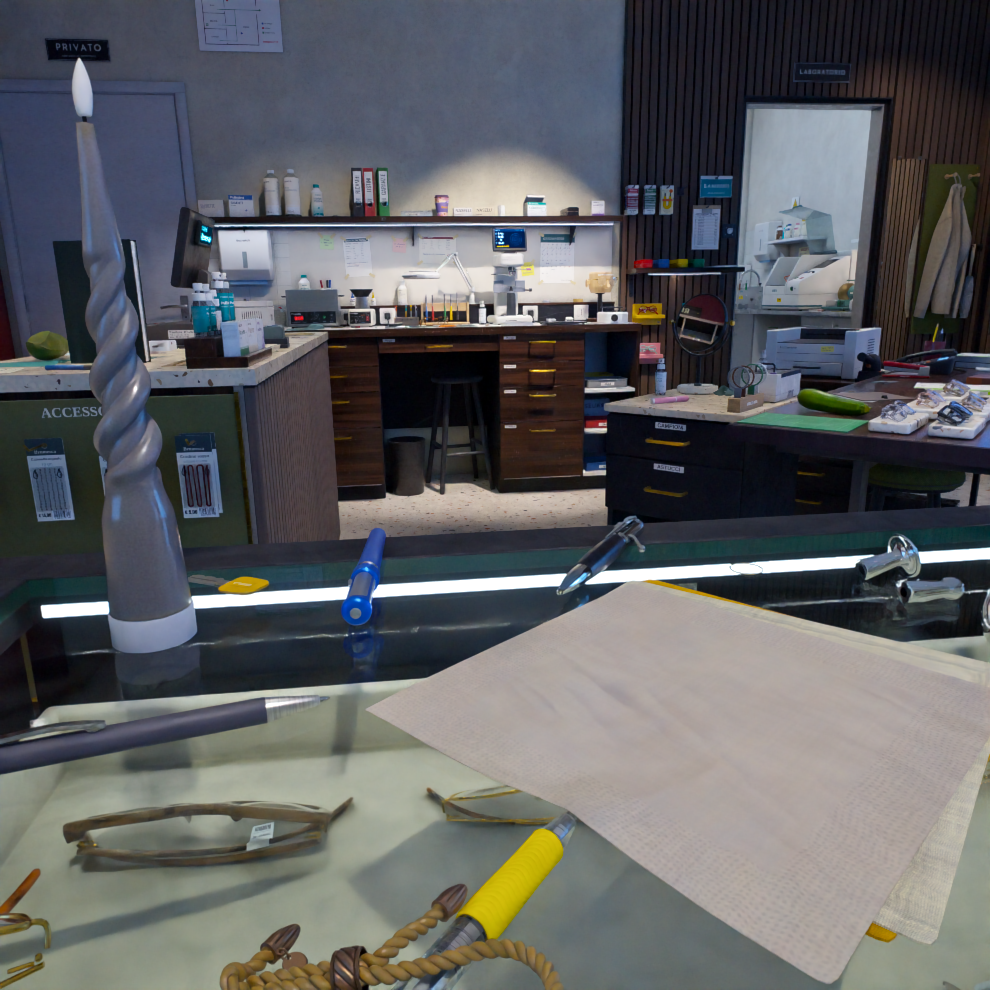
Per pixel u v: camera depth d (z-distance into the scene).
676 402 2.187
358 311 4.021
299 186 4.162
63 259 1.518
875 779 0.247
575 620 0.373
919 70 4.404
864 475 1.643
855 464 1.629
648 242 4.446
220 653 0.503
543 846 0.210
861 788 0.243
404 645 0.519
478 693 0.305
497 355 4.017
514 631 0.527
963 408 1.598
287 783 0.450
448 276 4.367
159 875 0.379
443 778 0.452
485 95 4.169
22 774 0.411
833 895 0.200
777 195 7.151
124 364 0.332
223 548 0.500
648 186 4.297
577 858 0.386
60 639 0.487
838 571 0.520
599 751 0.265
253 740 0.475
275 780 0.453
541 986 0.314
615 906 0.355
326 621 0.507
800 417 1.803
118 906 0.360
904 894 0.201
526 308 4.381
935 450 1.491
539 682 0.313
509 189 4.304
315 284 4.286
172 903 0.361
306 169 4.145
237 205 3.986
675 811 0.233
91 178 0.314
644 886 0.367
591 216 4.185
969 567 0.561
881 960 0.324
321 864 0.385
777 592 0.545
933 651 0.337
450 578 0.474
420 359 4.443
